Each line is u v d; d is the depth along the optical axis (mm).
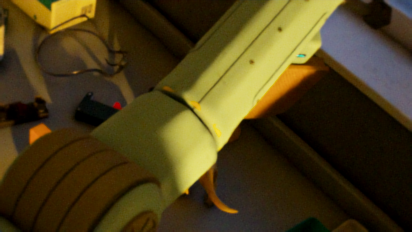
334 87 1162
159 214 514
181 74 577
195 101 556
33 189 469
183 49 1404
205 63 575
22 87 1270
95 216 453
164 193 528
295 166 1270
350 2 757
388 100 1076
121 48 1415
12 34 1374
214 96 564
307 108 1227
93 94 1268
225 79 572
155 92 557
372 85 1095
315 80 826
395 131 1097
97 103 1248
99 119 1223
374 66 1135
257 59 587
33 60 1331
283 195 1211
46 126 1212
